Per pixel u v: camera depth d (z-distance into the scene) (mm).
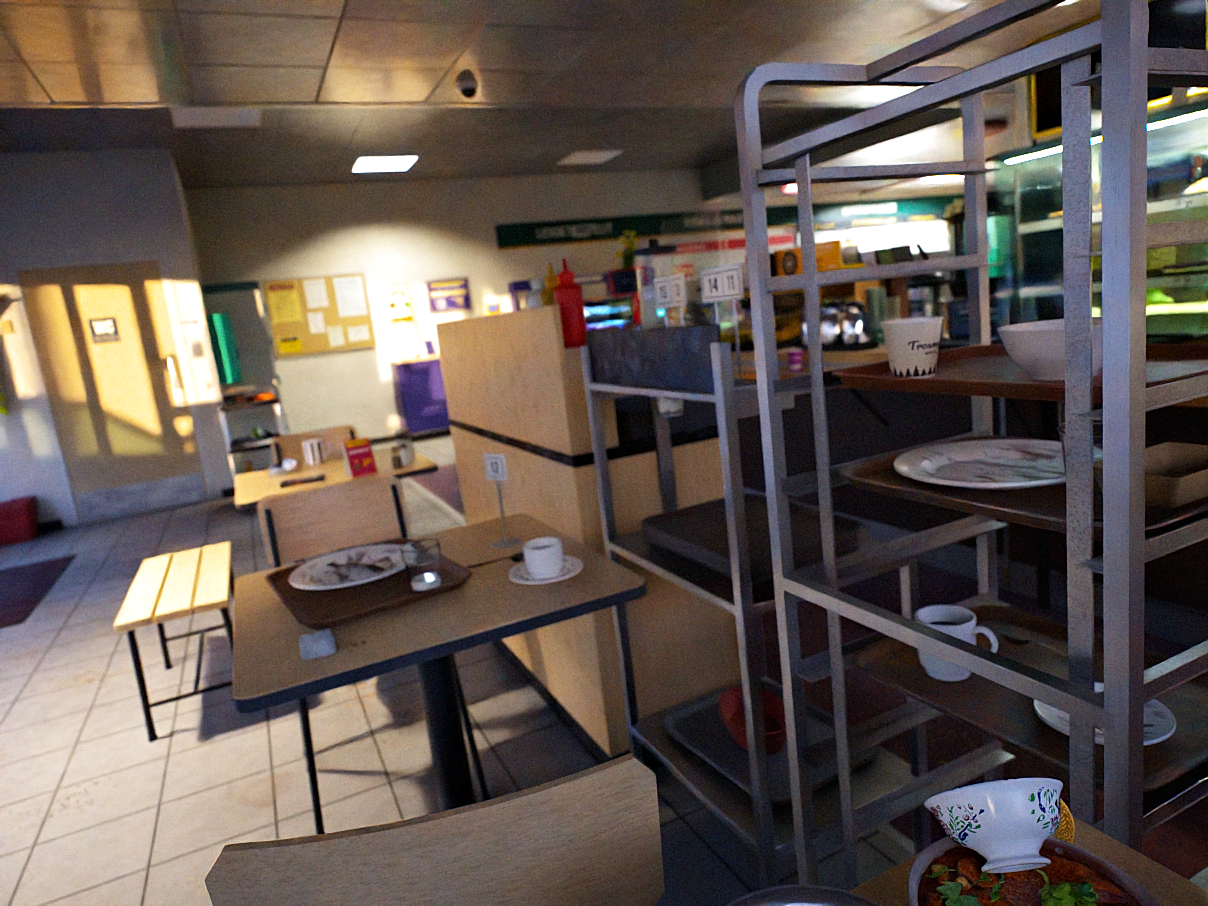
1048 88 4630
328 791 2172
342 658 1231
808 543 1532
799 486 1123
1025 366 908
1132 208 614
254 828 2044
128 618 2462
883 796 1270
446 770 1613
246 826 2057
